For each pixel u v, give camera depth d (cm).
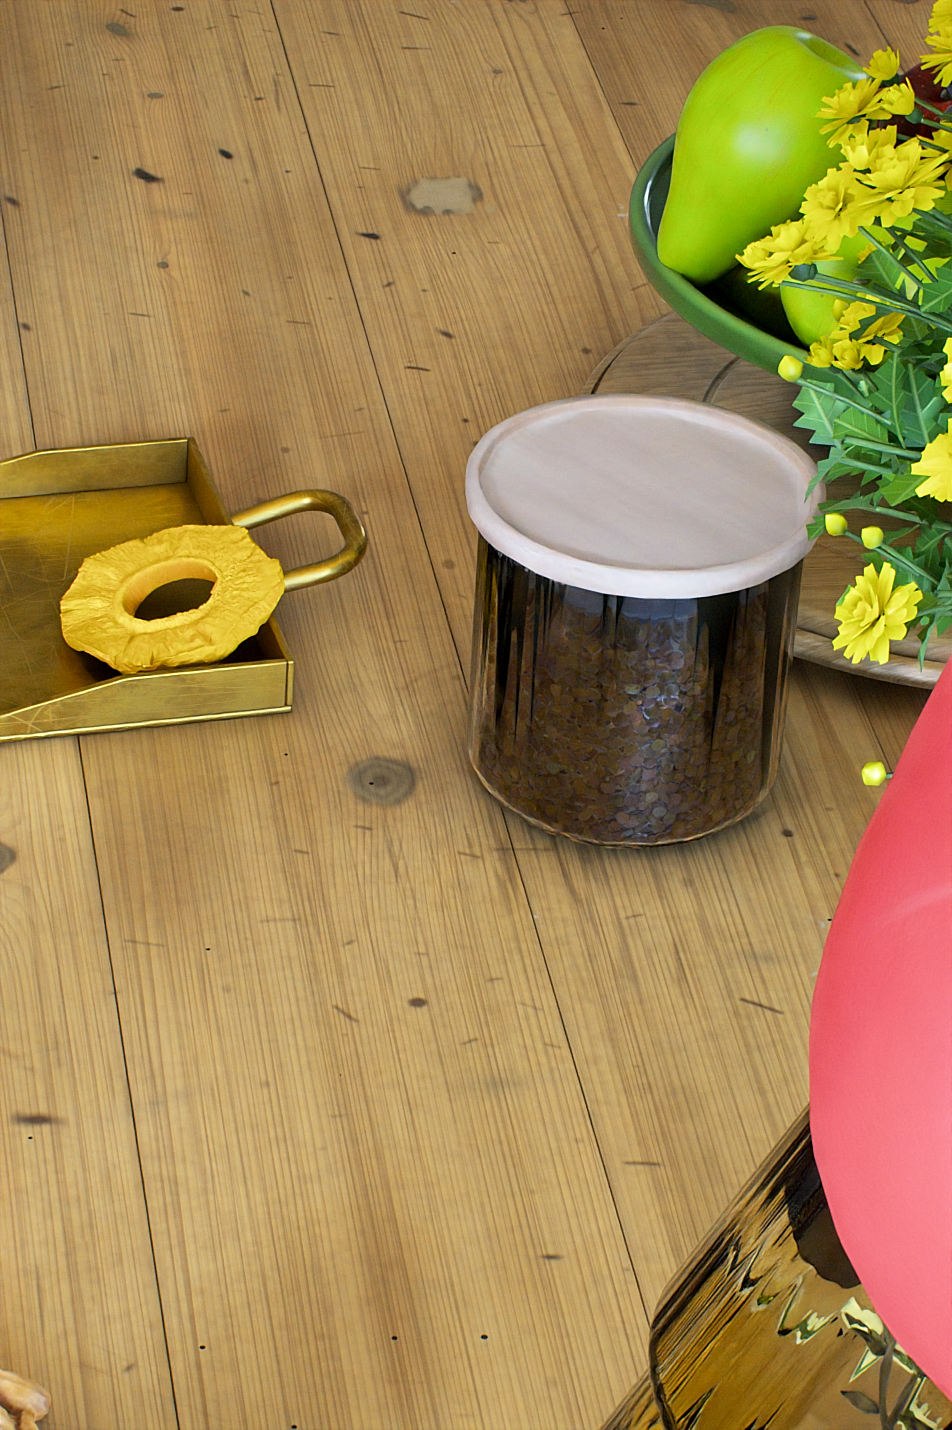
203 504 157.2
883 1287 28.7
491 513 136.7
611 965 136.3
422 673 150.1
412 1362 120.1
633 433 142.2
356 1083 130.5
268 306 172.4
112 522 156.9
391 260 176.4
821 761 146.8
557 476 139.5
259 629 150.0
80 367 167.3
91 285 173.1
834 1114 28.5
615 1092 130.8
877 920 28.0
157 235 177.1
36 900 137.5
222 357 168.6
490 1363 120.2
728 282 155.0
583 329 172.2
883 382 113.0
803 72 147.9
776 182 148.3
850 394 147.3
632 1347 121.1
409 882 139.5
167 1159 127.0
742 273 154.4
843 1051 28.3
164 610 152.0
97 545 155.4
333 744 146.0
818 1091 28.8
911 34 198.3
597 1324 121.9
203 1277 122.6
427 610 153.6
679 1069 132.0
